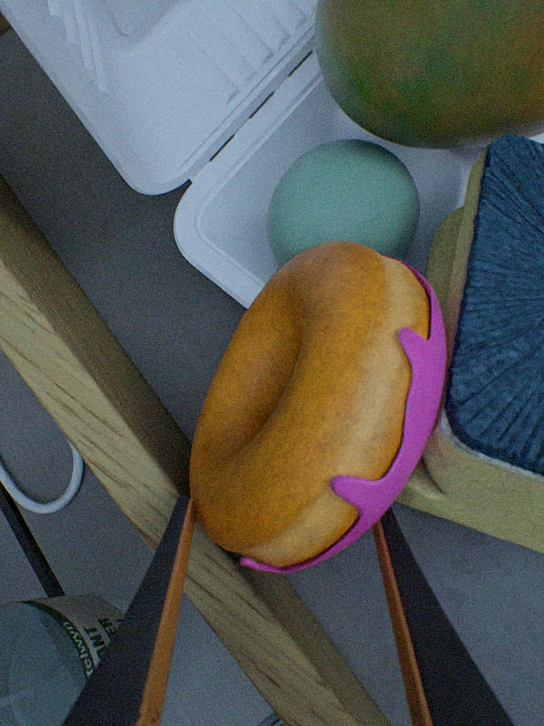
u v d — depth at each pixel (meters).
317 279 0.167
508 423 0.151
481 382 0.156
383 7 0.193
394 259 0.176
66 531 0.391
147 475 0.199
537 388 0.157
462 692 0.115
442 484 0.166
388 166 0.234
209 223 0.268
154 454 0.206
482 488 0.160
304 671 0.191
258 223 0.287
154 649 0.130
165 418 0.266
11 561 0.394
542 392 0.157
